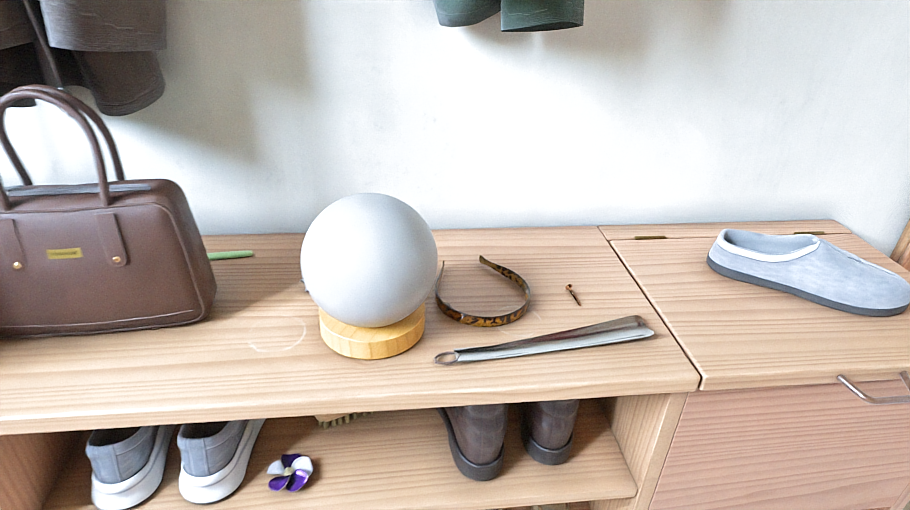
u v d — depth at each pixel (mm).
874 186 961
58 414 556
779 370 649
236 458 734
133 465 697
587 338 681
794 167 923
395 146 825
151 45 612
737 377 641
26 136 758
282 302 721
